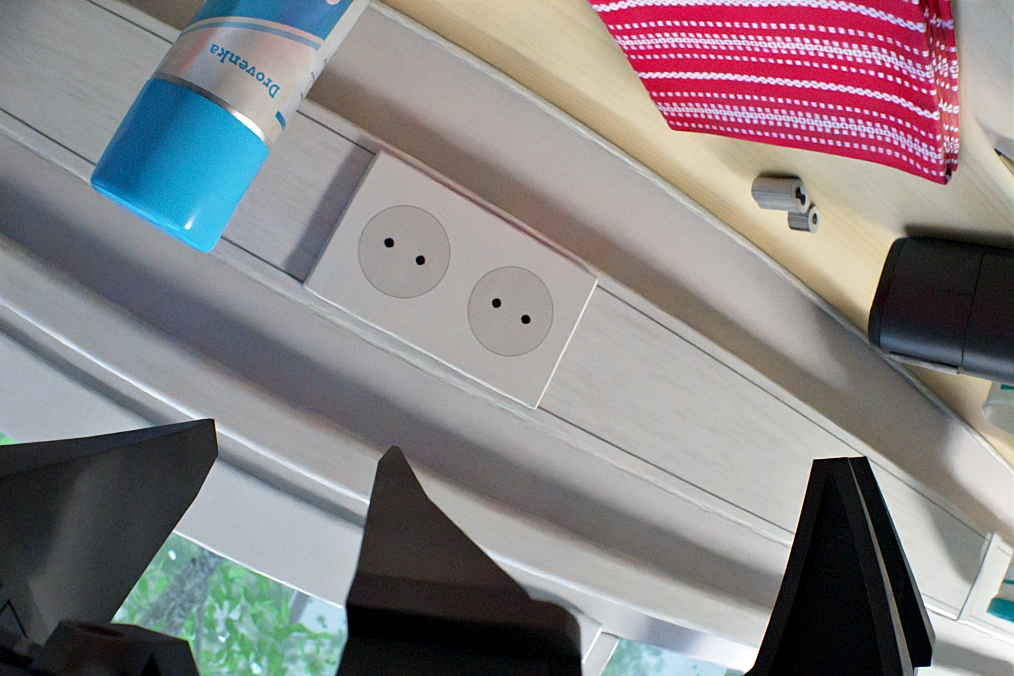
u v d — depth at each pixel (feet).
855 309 1.664
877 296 1.149
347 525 1.548
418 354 1.247
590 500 1.512
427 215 1.235
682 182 1.519
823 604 0.541
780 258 1.627
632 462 1.390
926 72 0.715
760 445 1.502
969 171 0.923
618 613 1.853
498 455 1.441
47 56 1.002
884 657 0.457
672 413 1.421
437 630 0.254
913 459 1.893
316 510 1.528
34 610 0.301
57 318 1.005
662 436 1.414
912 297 1.094
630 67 1.185
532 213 1.467
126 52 1.058
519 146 1.457
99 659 0.205
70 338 1.015
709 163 1.377
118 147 0.772
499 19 1.223
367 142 1.214
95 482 0.363
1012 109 0.741
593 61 1.223
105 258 1.177
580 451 1.503
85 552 0.353
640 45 1.036
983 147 0.851
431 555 0.299
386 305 1.211
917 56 0.704
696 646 1.948
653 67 1.080
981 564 1.869
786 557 1.712
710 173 1.415
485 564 0.295
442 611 0.253
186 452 0.466
